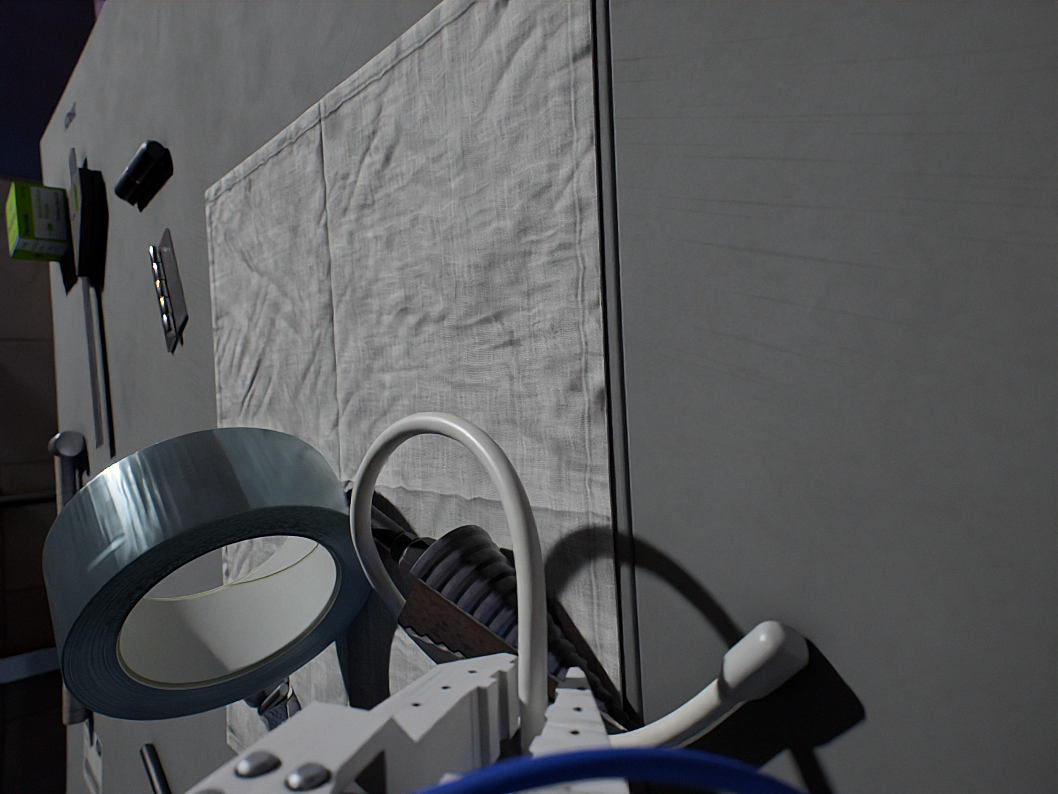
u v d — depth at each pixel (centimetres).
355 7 31.4
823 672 16.2
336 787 11.5
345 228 32.8
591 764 8.4
